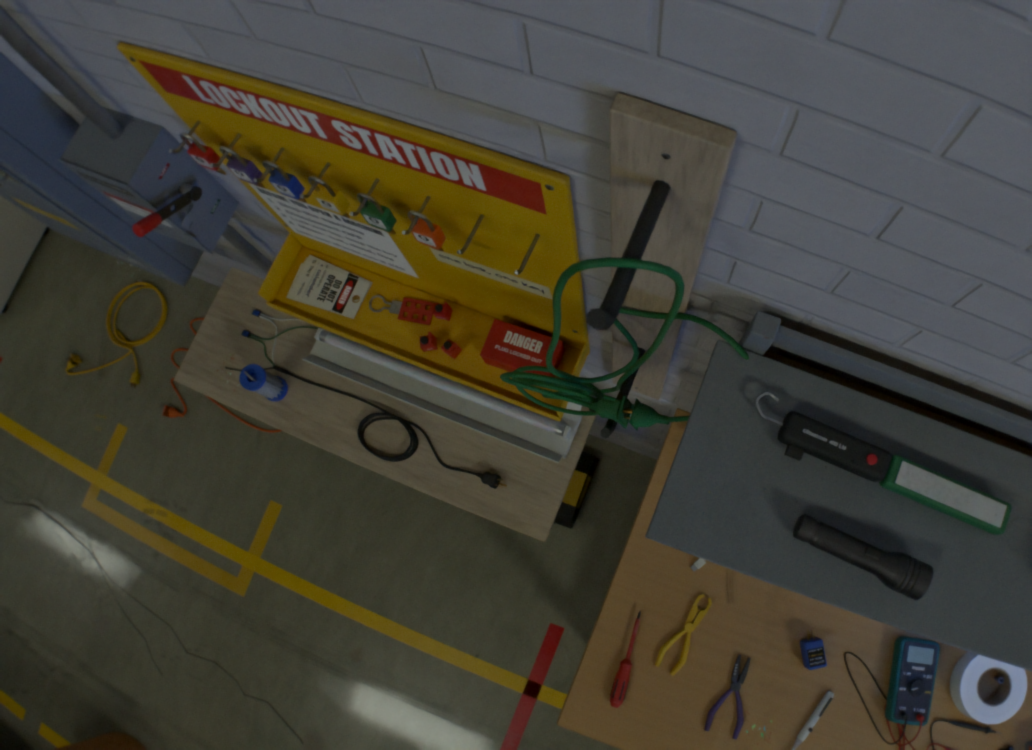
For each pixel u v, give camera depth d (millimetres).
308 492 2377
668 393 1465
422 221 917
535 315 1236
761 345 857
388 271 1330
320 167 934
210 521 2343
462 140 741
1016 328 667
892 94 447
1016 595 806
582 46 523
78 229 1455
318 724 2169
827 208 608
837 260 687
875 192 558
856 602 805
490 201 838
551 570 2321
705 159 570
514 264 1022
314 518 2354
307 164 941
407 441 1571
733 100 519
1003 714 1329
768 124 530
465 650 2247
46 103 1104
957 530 827
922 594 769
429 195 890
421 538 2343
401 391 1573
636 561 1469
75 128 1194
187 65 768
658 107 554
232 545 2322
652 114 552
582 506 2378
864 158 523
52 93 1080
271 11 617
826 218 624
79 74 946
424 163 801
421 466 1556
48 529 2315
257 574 2298
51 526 2319
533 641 2258
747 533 826
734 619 1438
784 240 691
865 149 512
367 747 2154
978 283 621
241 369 1611
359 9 571
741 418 863
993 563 816
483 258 1048
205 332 1634
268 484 2382
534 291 1108
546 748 2166
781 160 568
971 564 816
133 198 1080
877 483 843
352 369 1585
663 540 824
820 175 566
